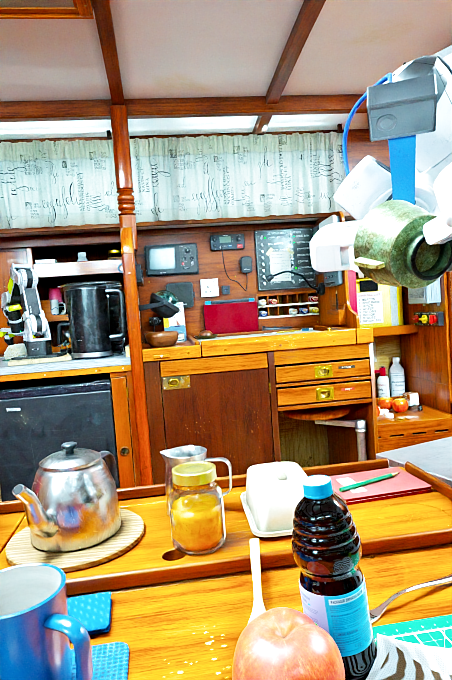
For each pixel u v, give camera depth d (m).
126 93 1.912
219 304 2.486
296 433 2.599
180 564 0.587
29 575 0.449
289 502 0.682
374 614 0.495
